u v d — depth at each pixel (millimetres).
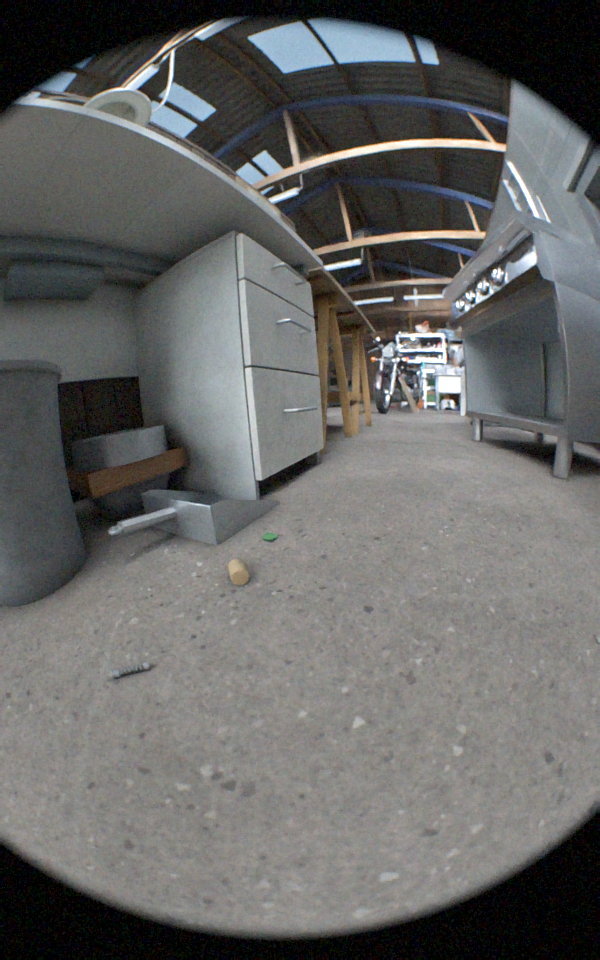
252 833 50
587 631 105
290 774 95
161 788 74
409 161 2110
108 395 737
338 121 1515
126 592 288
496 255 481
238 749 114
